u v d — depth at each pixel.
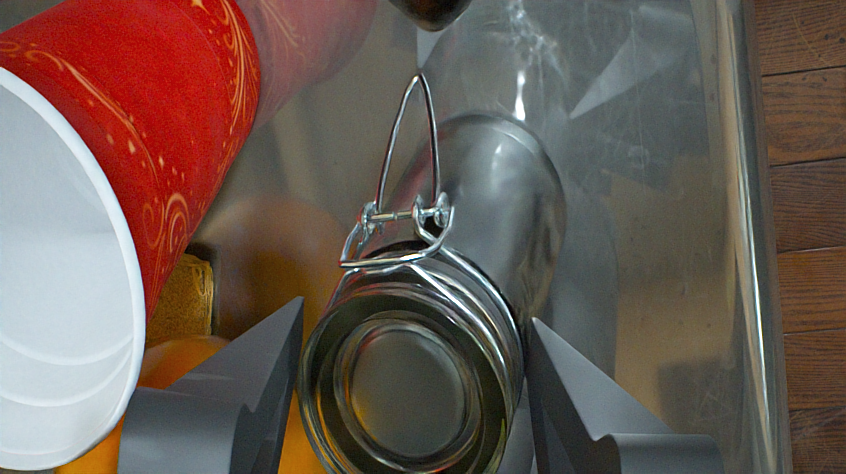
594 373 0.253
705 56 0.301
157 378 0.310
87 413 0.257
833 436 1.249
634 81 0.307
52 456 0.254
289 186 0.339
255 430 0.222
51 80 0.230
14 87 0.216
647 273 0.329
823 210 1.151
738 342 0.332
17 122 0.298
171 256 0.265
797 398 1.239
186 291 0.352
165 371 0.312
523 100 0.315
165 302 0.355
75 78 0.238
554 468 0.256
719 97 0.306
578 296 0.336
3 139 0.293
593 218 0.325
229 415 0.202
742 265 0.324
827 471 1.267
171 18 0.283
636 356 0.340
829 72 1.095
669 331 0.335
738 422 0.342
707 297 0.328
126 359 0.255
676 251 0.324
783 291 1.193
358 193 0.336
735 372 0.336
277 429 0.251
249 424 0.215
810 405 1.239
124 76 0.253
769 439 0.347
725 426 0.343
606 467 0.217
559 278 0.335
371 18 0.314
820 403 1.236
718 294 0.327
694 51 0.301
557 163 0.321
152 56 0.267
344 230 0.341
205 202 0.287
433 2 0.284
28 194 0.301
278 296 0.355
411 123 0.324
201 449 0.199
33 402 0.266
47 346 0.278
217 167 0.291
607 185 0.321
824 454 1.260
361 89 0.323
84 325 0.285
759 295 0.330
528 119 0.317
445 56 0.314
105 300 0.292
